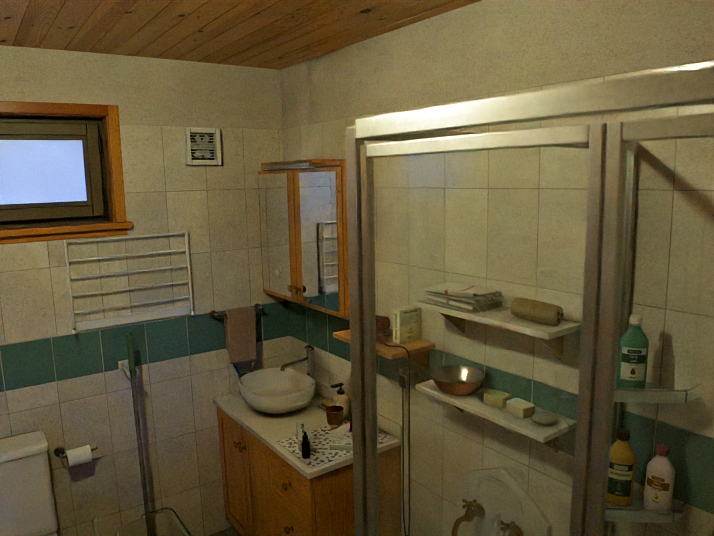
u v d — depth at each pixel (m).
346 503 2.234
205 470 2.876
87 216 2.453
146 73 2.487
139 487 2.680
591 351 0.600
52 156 2.352
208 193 2.714
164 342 2.672
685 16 1.296
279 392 2.841
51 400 2.404
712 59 1.261
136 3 1.723
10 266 2.253
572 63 1.554
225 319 2.807
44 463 2.242
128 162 2.479
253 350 2.865
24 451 2.185
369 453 0.969
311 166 2.338
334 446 2.263
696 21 1.277
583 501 0.629
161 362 2.676
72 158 2.400
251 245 2.881
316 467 2.133
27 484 2.210
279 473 2.327
